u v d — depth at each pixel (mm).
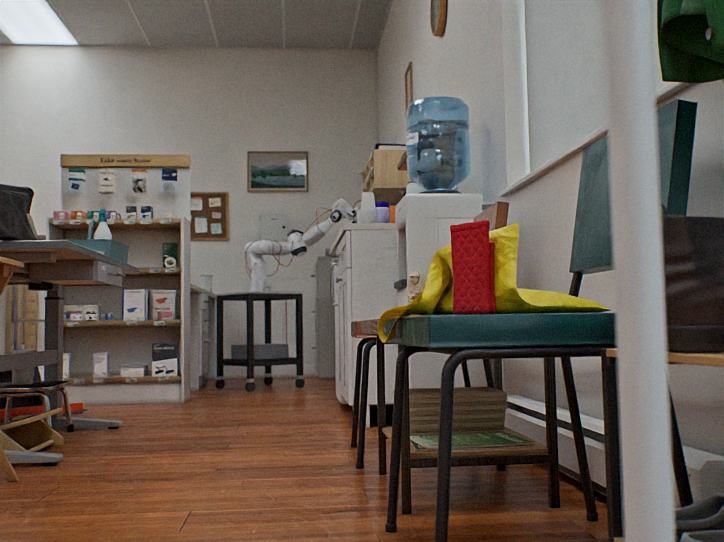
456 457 1866
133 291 4789
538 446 1933
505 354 1319
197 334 5693
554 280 2471
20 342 6838
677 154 1405
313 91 7288
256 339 7062
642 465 555
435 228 3129
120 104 7113
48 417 3123
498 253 1435
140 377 4714
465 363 2917
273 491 2126
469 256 1463
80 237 5040
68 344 4981
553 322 1331
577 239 1766
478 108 3444
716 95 1523
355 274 3471
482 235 1438
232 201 7139
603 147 1701
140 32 6845
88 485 2251
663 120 1453
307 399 4798
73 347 4983
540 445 1948
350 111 7306
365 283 3472
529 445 1951
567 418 2164
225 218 7113
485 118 3322
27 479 2358
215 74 7215
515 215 2892
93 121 7078
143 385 4737
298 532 1698
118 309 5027
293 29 6836
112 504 2001
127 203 5084
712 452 1550
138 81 7144
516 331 1320
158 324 4746
